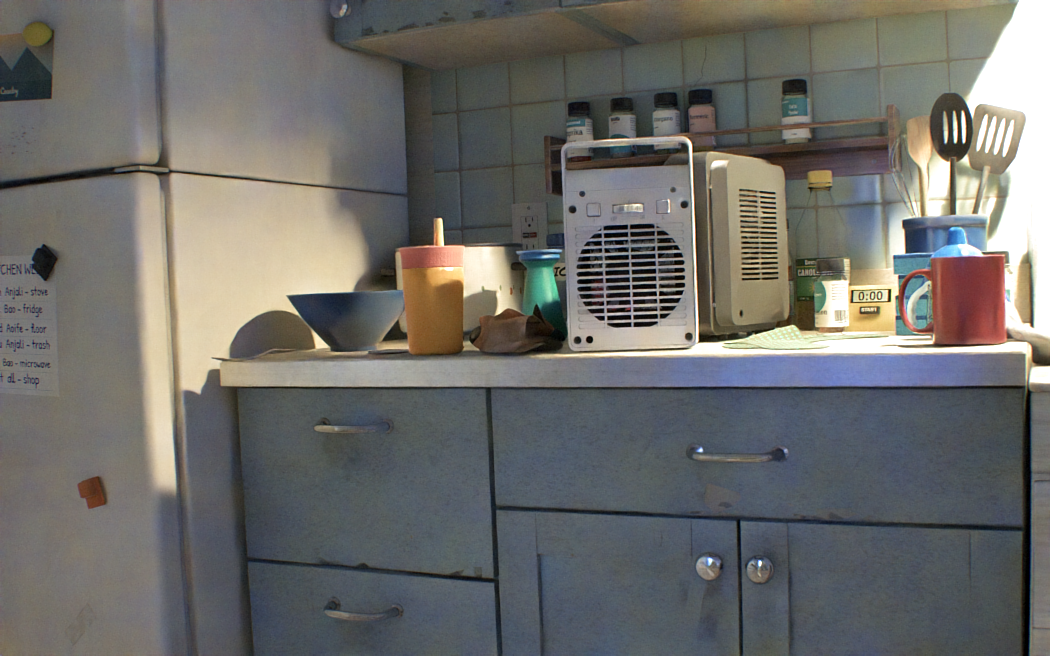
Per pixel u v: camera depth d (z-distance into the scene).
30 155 1.548
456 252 1.481
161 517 1.501
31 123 1.544
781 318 1.622
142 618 1.512
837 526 1.270
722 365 1.284
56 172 1.536
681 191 1.367
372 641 1.543
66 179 1.613
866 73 1.800
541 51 1.985
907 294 1.492
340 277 1.895
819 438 1.272
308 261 1.813
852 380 1.224
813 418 1.274
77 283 1.523
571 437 1.400
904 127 1.780
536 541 1.430
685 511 1.344
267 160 1.720
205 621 1.574
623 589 1.392
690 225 1.368
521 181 2.066
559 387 1.417
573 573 1.419
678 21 1.788
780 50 1.855
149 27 1.488
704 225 1.509
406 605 1.516
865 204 1.814
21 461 1.593
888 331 1.617
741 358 1.275
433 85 2.130
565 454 1.405
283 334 1.752
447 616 1.490
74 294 1.527
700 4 1.679
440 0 1.757
